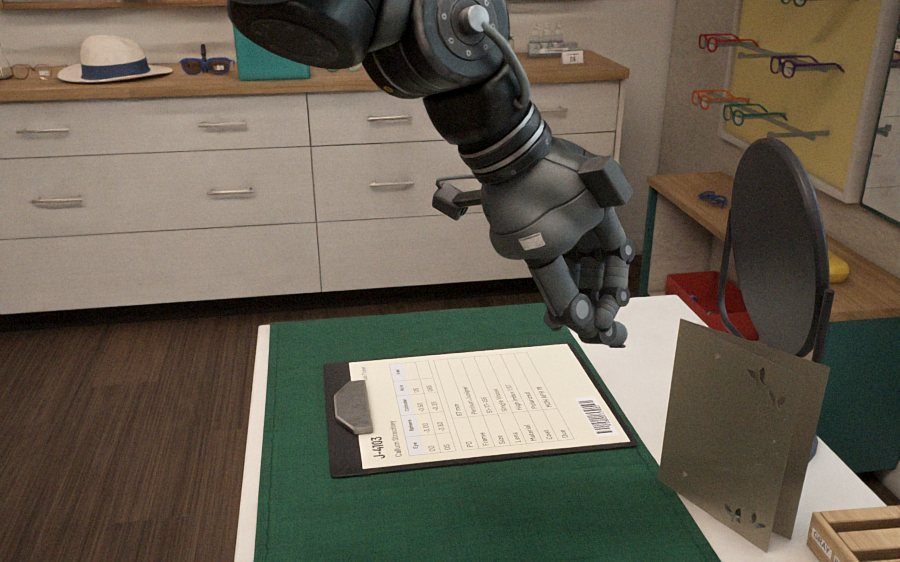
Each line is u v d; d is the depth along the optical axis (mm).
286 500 803
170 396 2400
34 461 2128
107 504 1970
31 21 2695
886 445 1932
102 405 2362
